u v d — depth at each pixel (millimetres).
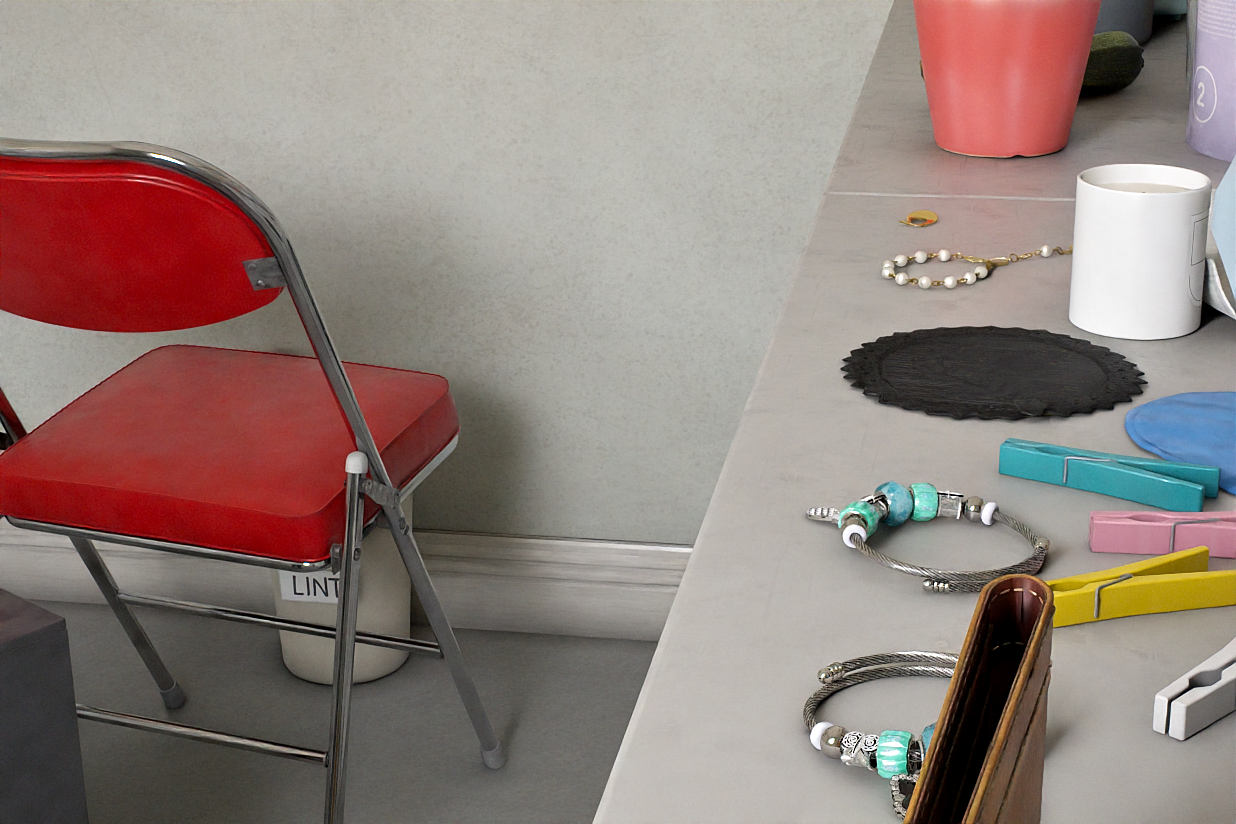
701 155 2481
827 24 2403
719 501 721
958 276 981
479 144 2526
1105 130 1281
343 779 2018
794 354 873
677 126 2475
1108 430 782
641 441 2616
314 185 2581
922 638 617
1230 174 286
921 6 1204
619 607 2680
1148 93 1388
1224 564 665
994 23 1173
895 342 879
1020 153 1209
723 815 524
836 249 1029
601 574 2671
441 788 2341
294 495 2001
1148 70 1466
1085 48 1198
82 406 2212
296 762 2401
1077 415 798
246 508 1992
